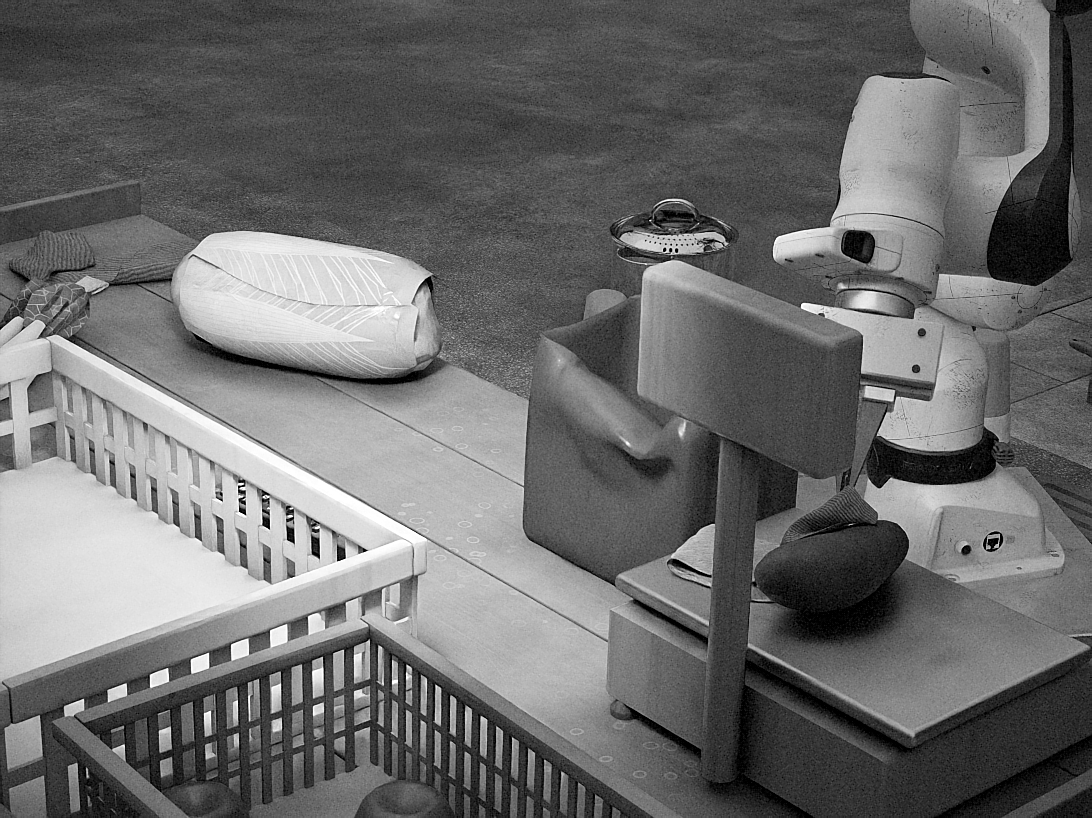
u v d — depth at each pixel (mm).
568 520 1997
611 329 2044
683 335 1576
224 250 2364
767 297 1543
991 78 1957
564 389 1948
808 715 1623
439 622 1911
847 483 1733
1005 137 2232
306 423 2278
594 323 2018
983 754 1650
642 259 4467
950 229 1821
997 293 2214
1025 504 2405
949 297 2251
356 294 2307
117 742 1626
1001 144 2232
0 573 1944
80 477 2122
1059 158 1827
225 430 1936
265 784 1643
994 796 1690
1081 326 4665
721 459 1584
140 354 2432
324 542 1853
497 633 1896
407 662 1627
